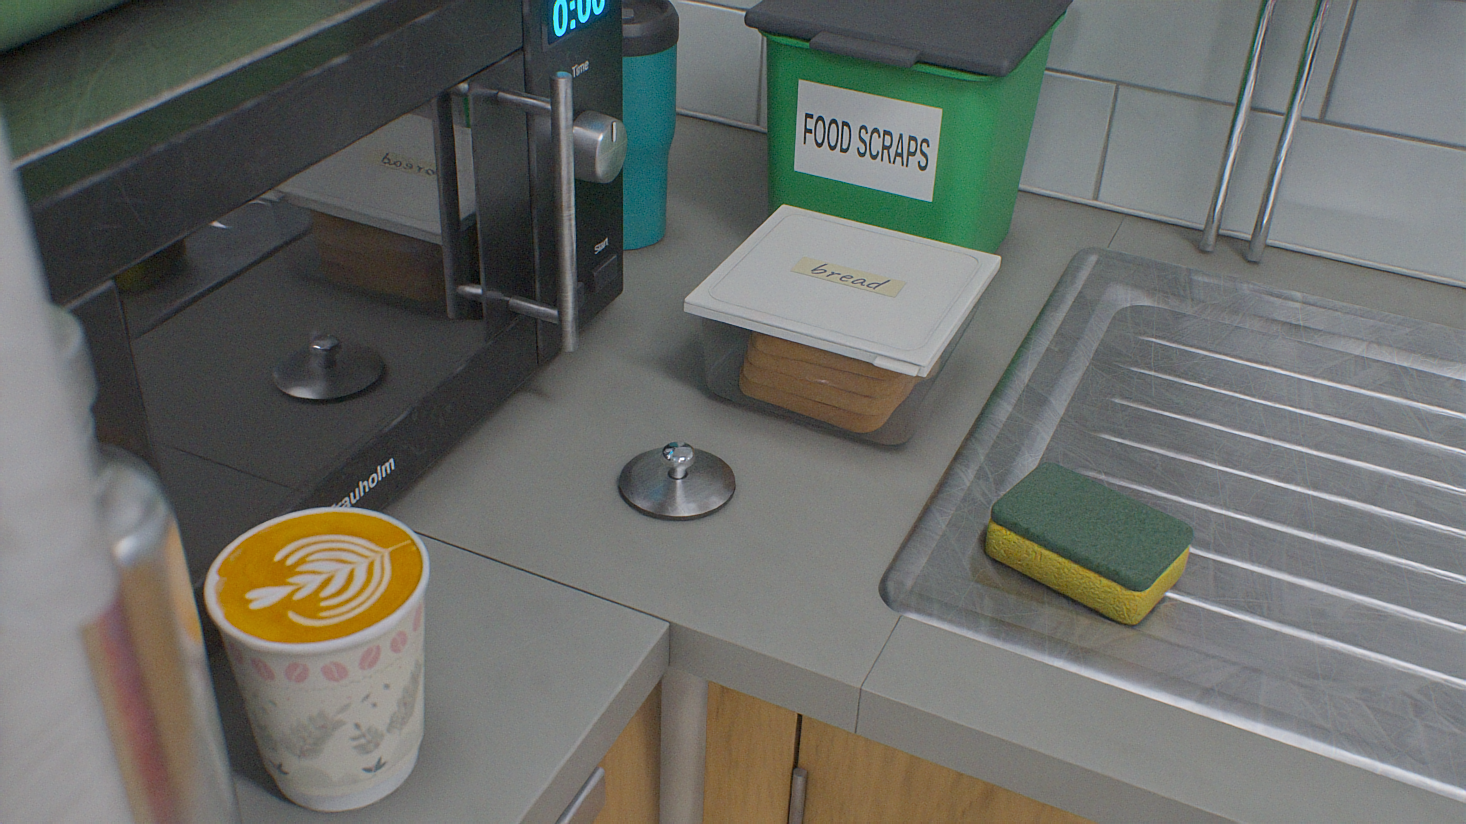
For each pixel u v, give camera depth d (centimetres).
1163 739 69.9
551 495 83.7
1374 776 68.6
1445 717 72.6
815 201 103.1
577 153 87.1
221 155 60.9
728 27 125.4
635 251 108.9
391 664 60.2
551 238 88.9
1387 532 84.9
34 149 56.4
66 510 24.7
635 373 94.9
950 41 93.6
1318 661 75.5
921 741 72.0
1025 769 69.9
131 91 61.4
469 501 82.9
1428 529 85.3
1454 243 108.8
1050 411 93.2
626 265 107.1
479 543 79.9
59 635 33.9
